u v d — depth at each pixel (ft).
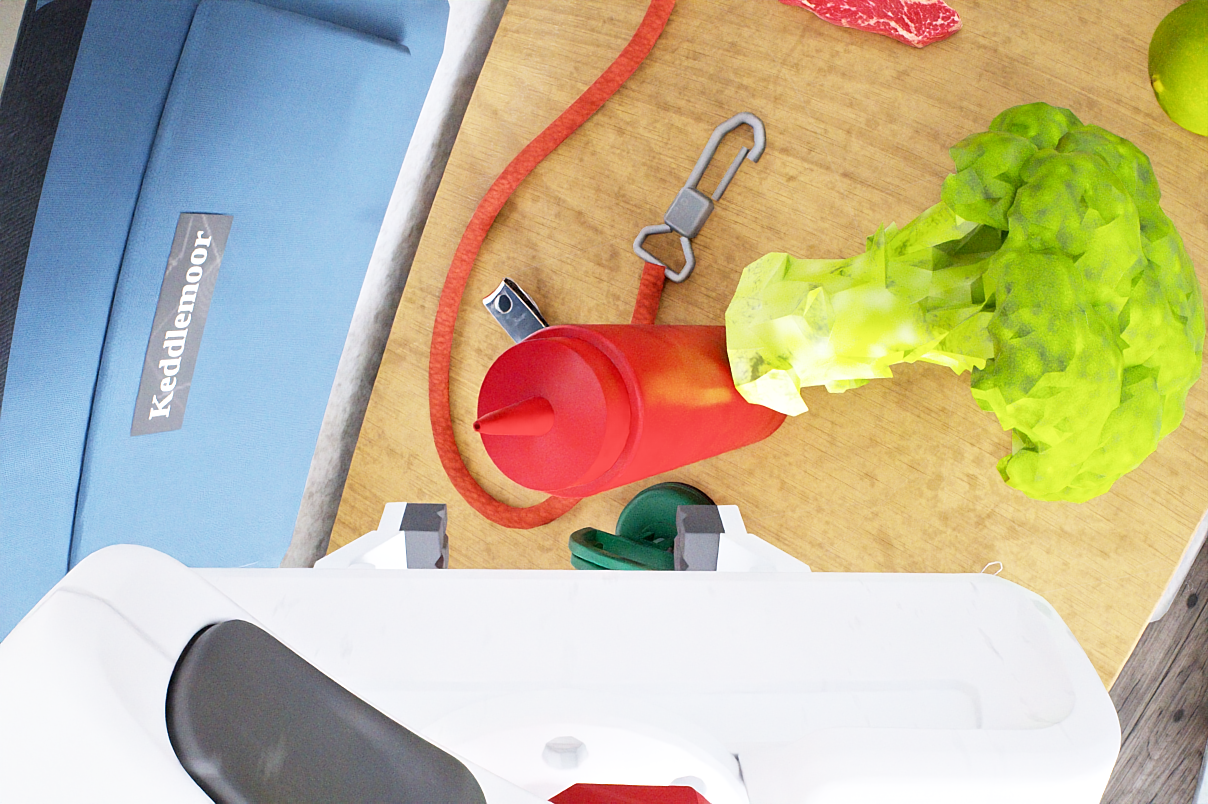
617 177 1.494
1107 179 0.839
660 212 1.476
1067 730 0.473
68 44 0.540
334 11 0.746
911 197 1.295
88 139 0.609
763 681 0.552
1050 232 0.849
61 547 0.797
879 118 1.287
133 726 0.210
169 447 0.836
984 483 1.340
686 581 0.637
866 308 1.110
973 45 1.193
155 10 0.590
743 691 0.555
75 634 0.214
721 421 1.193
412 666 0.555
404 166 1.640
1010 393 0.887
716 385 1.162
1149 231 0.879
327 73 0.753
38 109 0.549
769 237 1.407
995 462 1.326
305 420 1.038
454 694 0.548
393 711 0.533
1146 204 0.893
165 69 0.633
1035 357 0.865
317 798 0.244
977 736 0.462
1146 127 1.107
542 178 1.553
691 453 1.169
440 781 0.278
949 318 1.033
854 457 1.423
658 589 0.628
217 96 0.672
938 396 1.345
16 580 0.762
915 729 0.464
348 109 0.798
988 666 0.565
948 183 0.934
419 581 0.629
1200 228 1.107
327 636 0.576
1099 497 1.263
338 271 0.908
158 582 0.248
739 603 0.617
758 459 1.492
